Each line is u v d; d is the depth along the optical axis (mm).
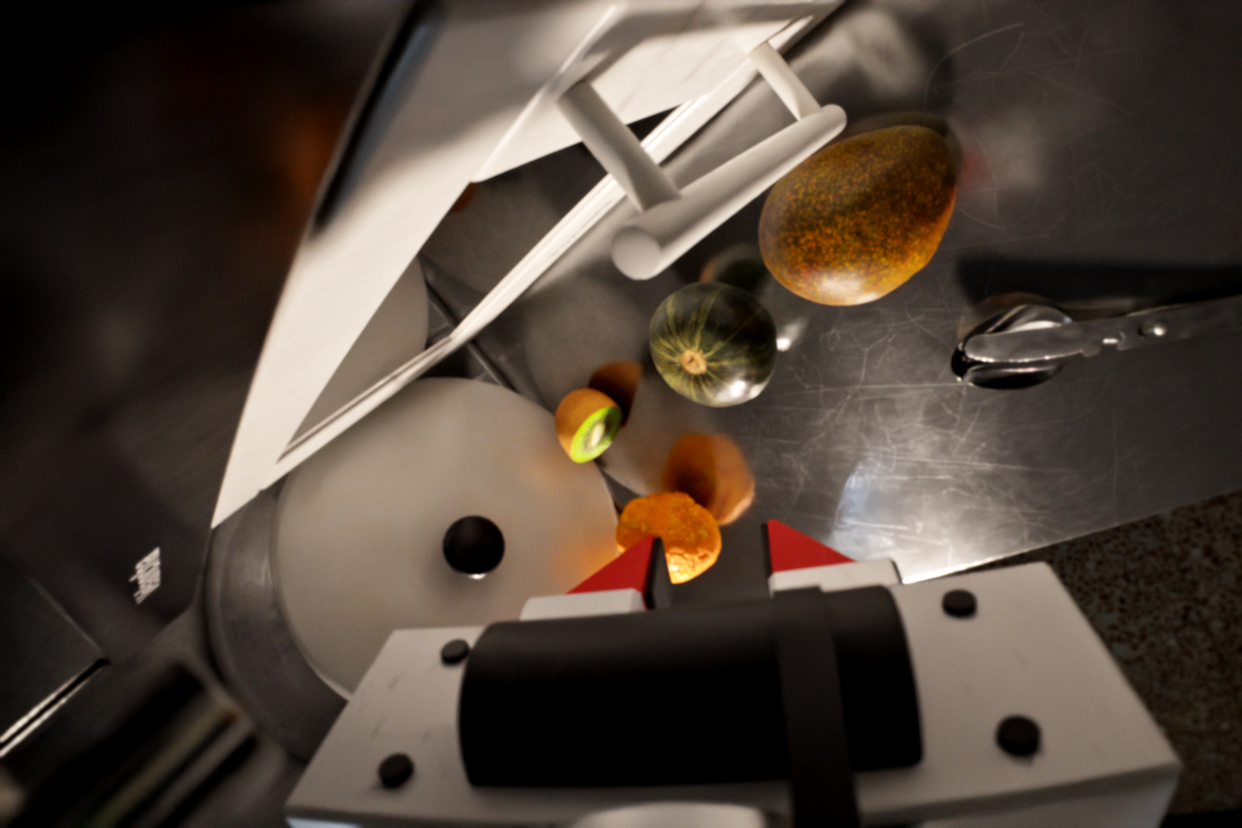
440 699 114
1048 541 354
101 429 76
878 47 265
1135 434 295
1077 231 263
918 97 268
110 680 407
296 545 401
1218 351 253
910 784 77
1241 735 1188
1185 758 1306
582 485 504
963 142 269
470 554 412
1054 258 275
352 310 171
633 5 114
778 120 307
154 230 53
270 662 418
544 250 341
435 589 425
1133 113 225
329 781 99
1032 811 71
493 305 391
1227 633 1095
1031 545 362
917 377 345
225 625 411
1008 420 330
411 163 112
